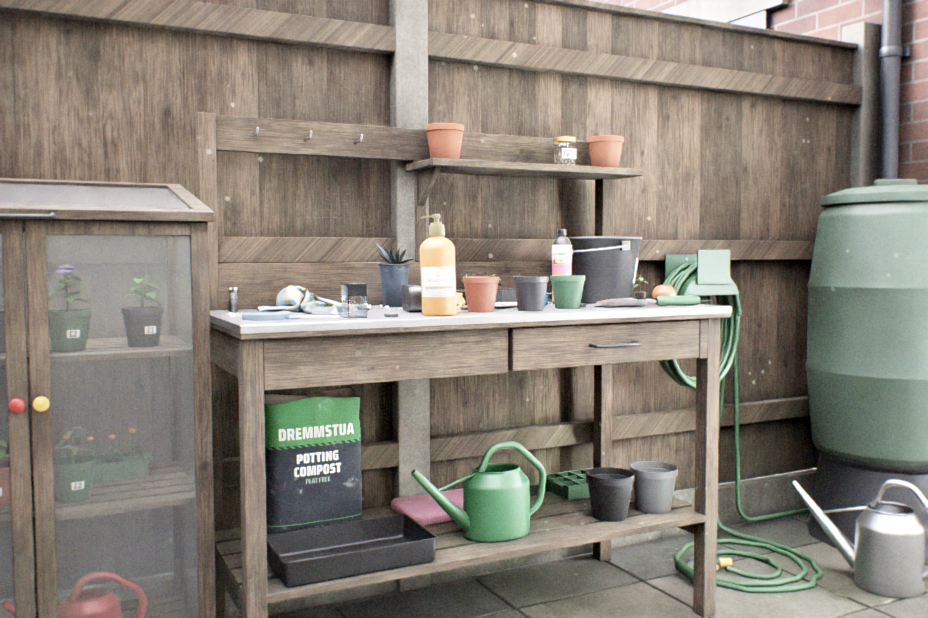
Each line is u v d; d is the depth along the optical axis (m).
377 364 1.840
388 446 2.451
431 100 2.506
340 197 2.396
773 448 3.208
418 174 2.379
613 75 2.736
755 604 2.397
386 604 2.404
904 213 2.681
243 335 1.677
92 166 2.103
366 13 2.402
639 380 2.908
